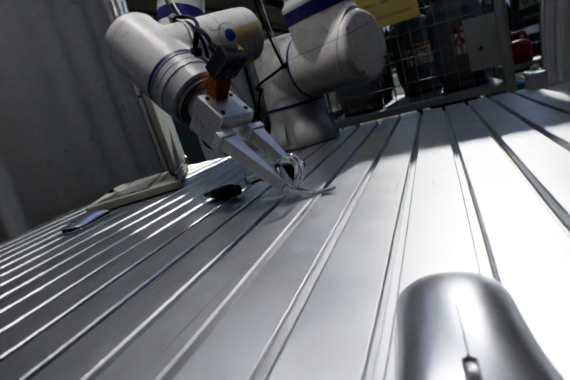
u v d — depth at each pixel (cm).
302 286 25.1
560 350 14.2
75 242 58.7
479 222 29.4
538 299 17.1
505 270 20.2
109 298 32.3
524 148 40.9
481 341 13.3
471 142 50.5
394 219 31.8
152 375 20.0
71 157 101.4
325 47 75.8
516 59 172.8
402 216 35.1
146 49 51.7
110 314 29.9
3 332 31.8
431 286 17.7
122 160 117.6
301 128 91.8
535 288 17.9
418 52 179.3
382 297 21.5
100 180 108.7
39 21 97.5
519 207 27.2
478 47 133.0
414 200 35.0
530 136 45.0
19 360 25.4
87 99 109.5
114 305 30.6
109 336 25.5
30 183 90.2
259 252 33.0
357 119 159.9
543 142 41.0
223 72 47.0
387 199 37.4
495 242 23.4
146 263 38.9
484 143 48.0
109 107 115.2
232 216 48.4
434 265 23.0
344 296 22.4
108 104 115.0
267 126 610.6
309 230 34.8
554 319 15.7
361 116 158.9
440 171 41.6
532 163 35.5
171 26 55.4
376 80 165.0
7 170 85.7
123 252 45.5
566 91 68.7
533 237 22.5
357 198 43.2
